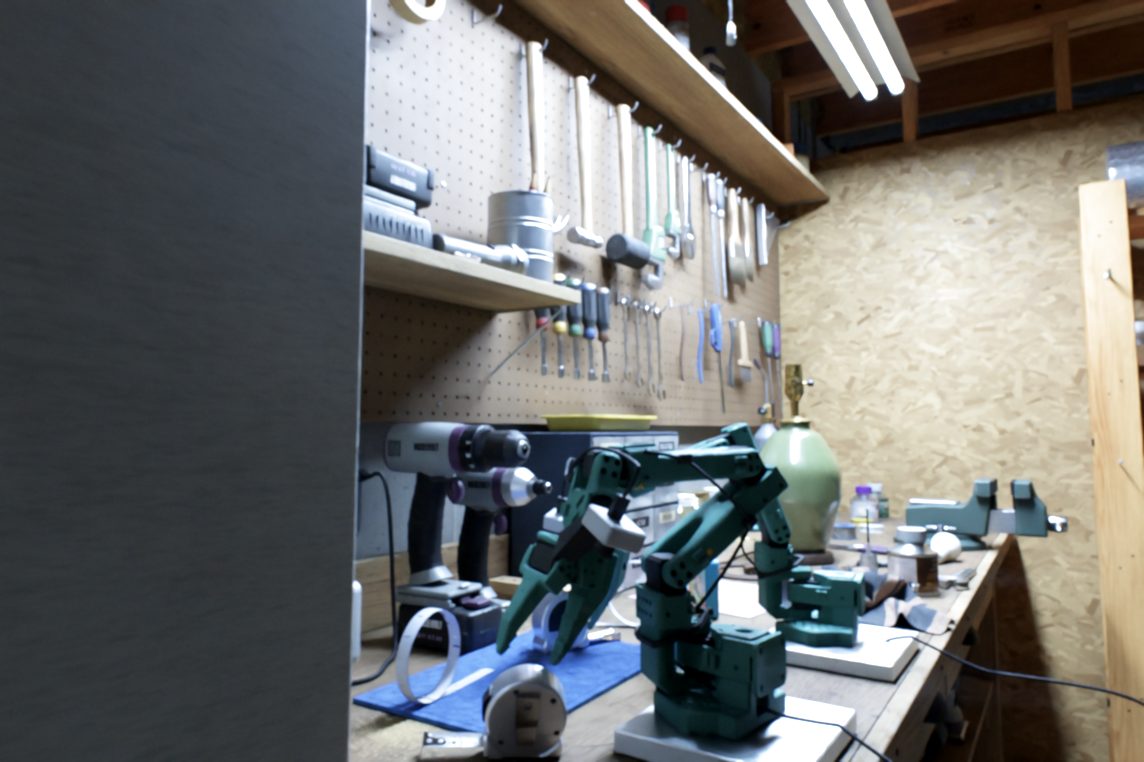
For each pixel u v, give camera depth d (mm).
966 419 2202
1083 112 2101
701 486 1946
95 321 348
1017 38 2246
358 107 486
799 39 2332
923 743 997
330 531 452
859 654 819
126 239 361
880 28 1710
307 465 440
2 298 318
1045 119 2149
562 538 599
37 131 332
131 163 365
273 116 432
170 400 375
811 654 828
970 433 2194
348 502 464
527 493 1010
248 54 421
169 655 369
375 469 1037
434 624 900
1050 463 2082
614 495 618
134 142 367
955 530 1645
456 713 687
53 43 339
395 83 1068
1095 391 1734
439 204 1132
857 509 2122
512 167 1289
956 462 2208
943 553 1473
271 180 429
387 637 956
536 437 1215
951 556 1491
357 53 487
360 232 482
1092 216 1762
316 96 458
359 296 479
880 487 2210
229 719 393
